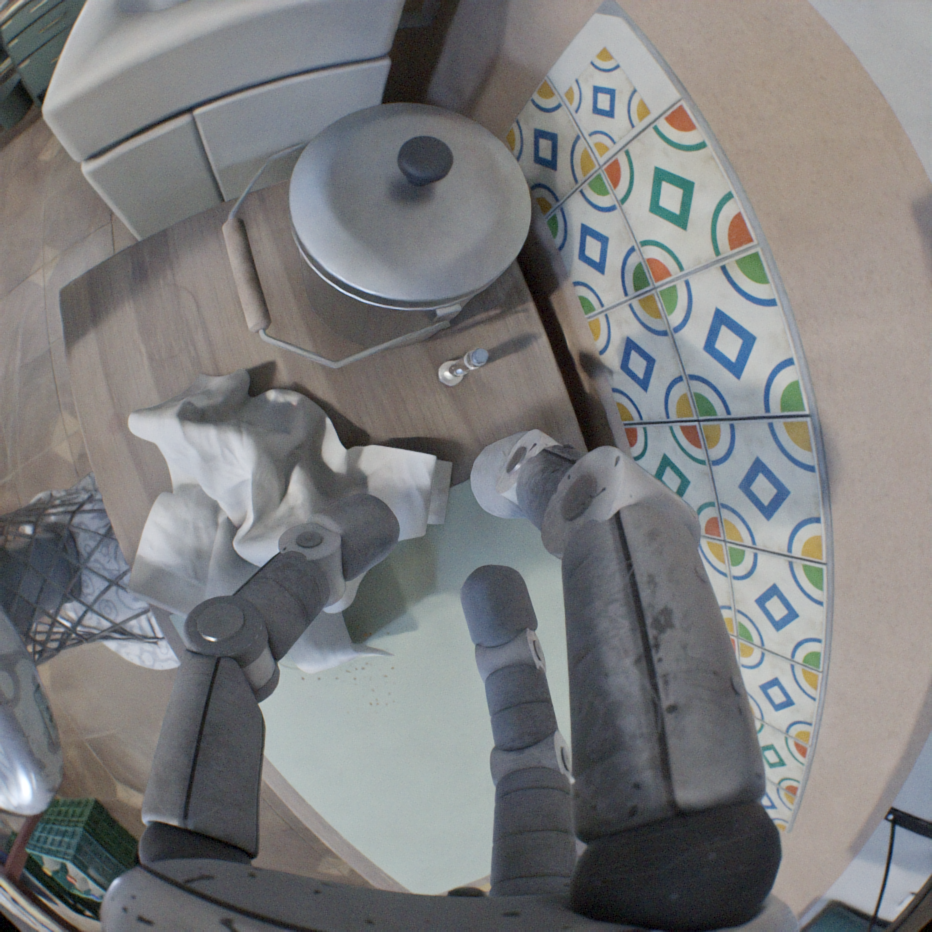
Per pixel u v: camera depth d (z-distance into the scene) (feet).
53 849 1.356
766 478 0.862
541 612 1.305
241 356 1.052
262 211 1.044
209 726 0.176
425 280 0.714
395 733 1.183
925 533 0.488
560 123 0.965
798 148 0.478
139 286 0.948
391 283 0.702
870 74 0.236
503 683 0.359
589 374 1.459
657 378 1.108
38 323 2.687
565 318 1.453
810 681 0.825
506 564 1.268
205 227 0.997
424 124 0.684
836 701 0.757
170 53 0.545
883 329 0.491
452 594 1.225
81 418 0.909
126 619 2.166
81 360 0.901
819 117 0.397
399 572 1.181
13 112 1.687
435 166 0.613
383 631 1.171
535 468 0.272
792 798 0.894
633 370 1.190
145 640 2.299
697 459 1.073
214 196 1.332
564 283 1.370
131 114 0.671
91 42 0.387
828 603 0.759
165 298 0.977
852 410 0.615
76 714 2.766
